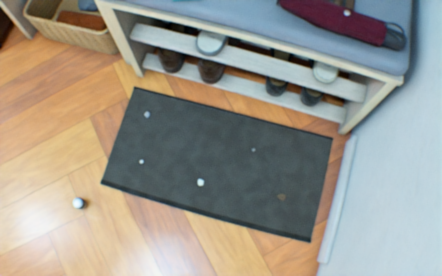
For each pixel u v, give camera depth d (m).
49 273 0.982
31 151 1.096
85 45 1.189
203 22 0.747
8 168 1.079
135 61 1.060
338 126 1.115
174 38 0.949
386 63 0.678
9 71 1.183
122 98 1.147
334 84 0.908
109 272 0.987
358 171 0.920
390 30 0.634
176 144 1.096
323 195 1.052
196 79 1.098
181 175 1.068
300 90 1.151
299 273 0.985
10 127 1.120
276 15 0.703
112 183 1.061
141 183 1.062
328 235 0.966
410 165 0.610
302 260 0.996
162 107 1.131
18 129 1.118
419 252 0.476
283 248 1.008
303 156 1.082
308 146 1.091
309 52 0.725
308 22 0.698
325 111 1.066
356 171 0.938
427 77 0.629
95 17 1.164
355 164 0.966
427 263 0.442
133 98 1.141
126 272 0.988
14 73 1.180
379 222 0.673
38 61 1.192
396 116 0.751
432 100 0.585
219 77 1.075
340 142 1.099
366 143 0.921
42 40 1.217
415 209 0.538
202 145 1.095
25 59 1.196
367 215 0.753
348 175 0.988
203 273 0.989
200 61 1.017
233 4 0.711
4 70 1.185
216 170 1.072
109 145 1.101
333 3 0.665
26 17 1.067
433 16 0.652
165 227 1.028
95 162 1.085
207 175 1.068
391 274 0.540
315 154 1.084
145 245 1.012
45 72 1.178
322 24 0.667
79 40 1.147
